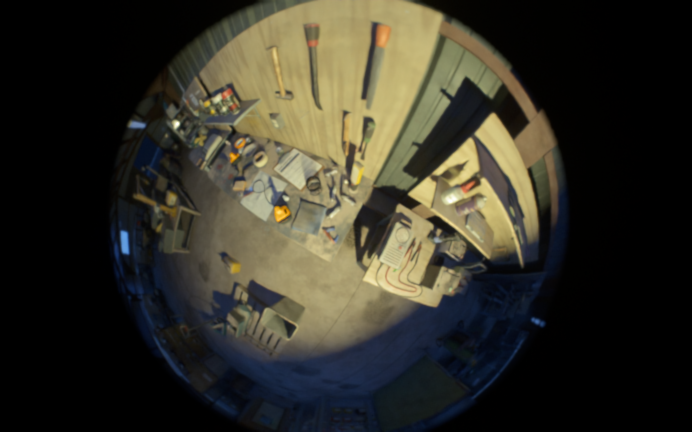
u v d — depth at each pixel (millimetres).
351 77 286
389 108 360
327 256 809
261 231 1733
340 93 378
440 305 1503
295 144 912
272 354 1236
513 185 169
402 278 929
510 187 194
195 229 1724
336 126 582
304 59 224
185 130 887
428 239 974
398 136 717
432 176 556
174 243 1134
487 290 1440
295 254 1682
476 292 1476
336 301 1571
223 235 1715
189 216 1774
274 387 939
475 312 1358
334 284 1615
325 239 827
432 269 839
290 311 1248
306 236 830
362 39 100
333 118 535
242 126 884
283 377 1144
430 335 1382
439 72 162
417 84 205
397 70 190
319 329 1483
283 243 1707
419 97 377
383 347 1394
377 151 622
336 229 838
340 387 1112
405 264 949
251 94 453
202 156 963
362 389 1065
